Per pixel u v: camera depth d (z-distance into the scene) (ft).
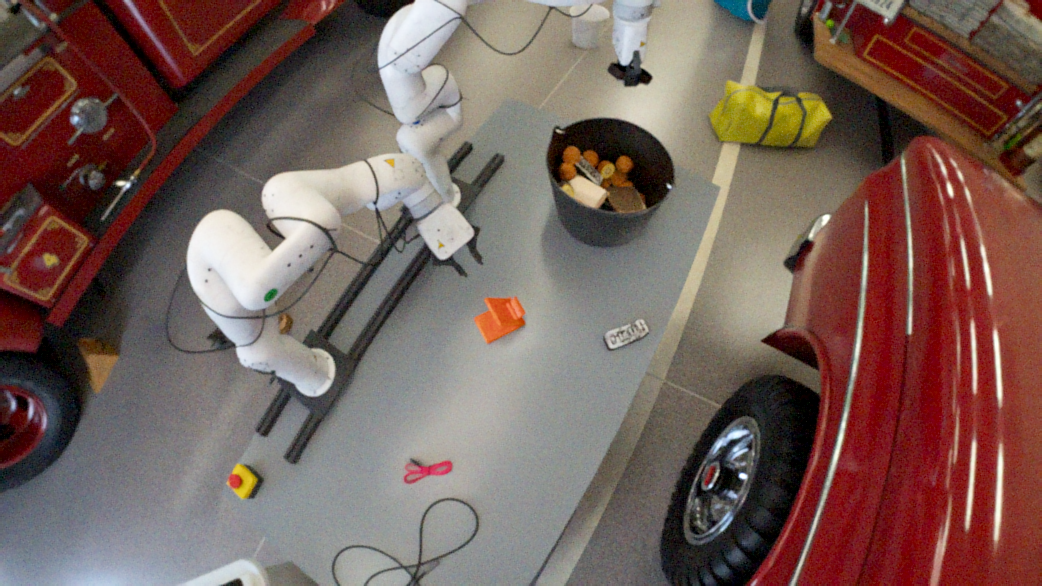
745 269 6.384
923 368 1.659
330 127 7.735
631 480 5.109
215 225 1.579
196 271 1.600
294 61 8.947
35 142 3.686
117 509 4.474
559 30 9.088
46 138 3.822
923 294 1.867
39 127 3.659
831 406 2.321
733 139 7.404
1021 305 1.442
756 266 6.409
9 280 3.449
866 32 5.962
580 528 4.855
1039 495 1.004
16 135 3.390
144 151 5.528
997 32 4.303
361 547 2.725
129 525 4.394
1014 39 4.182
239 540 4.538
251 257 1.582
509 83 8.152
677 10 9.818
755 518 2.743
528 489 2.981
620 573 4.585
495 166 4.102
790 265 4.502
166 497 4.673
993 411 1.235
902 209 2.394
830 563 1.636
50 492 4.409
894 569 1.226
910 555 1.192
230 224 1.612
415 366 3.371
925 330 1.749
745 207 6.898
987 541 0.989
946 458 1.289
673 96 8.080
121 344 5.713
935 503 1.225
